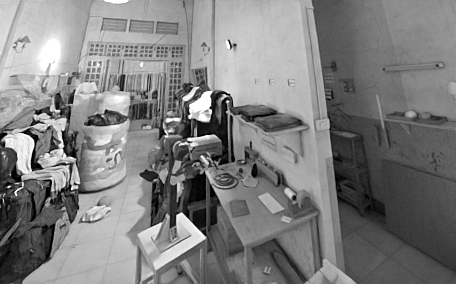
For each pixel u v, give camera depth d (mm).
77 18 5519
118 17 6777
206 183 1925
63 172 2131
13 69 3036
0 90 2675
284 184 1633
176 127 2999
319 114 1497
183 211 1864
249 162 2089
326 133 1468
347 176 2498
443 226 1444
